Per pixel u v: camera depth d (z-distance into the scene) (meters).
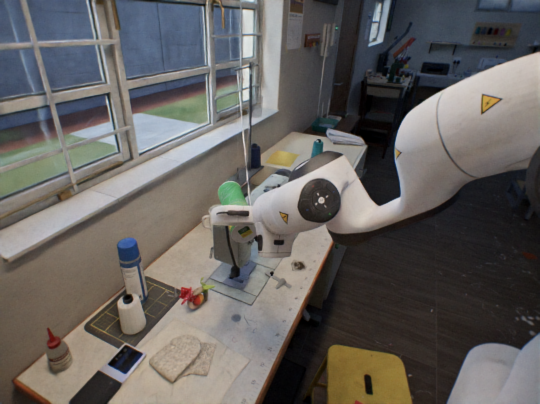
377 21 5.181
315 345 1.738
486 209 3.110
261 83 1.874
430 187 0.393
